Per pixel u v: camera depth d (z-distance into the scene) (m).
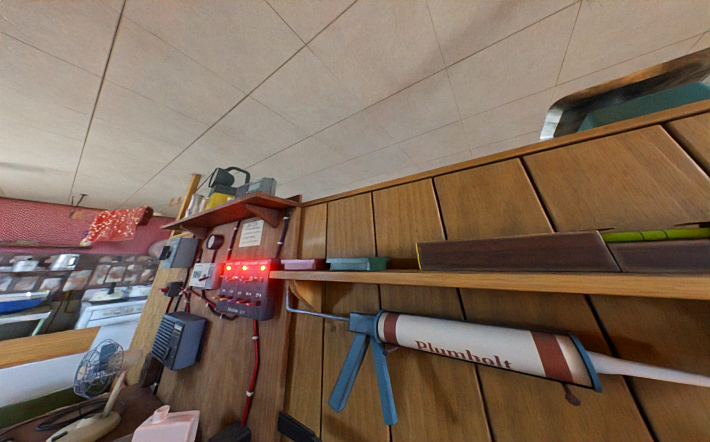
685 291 0.140
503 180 0.314
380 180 1.598
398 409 0.291
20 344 1.134
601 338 0.212
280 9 0.504
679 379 0.162
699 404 0.172
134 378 0.833
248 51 0.603
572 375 0.181
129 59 0.618
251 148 1.112
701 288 0.137
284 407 0.395
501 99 0.807
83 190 1.670
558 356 0.189
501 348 0.212
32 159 1.176
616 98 0.351
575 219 0.253
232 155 1.180
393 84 0.727
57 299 1.862
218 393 0.488
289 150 1.141
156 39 0.565
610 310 0.215
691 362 0.180
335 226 0.481
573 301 0.232
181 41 0.572
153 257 2.422
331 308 0.410
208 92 0.743
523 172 0.302
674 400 0.179
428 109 0.852
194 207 0.825
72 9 0.495
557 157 0.285
